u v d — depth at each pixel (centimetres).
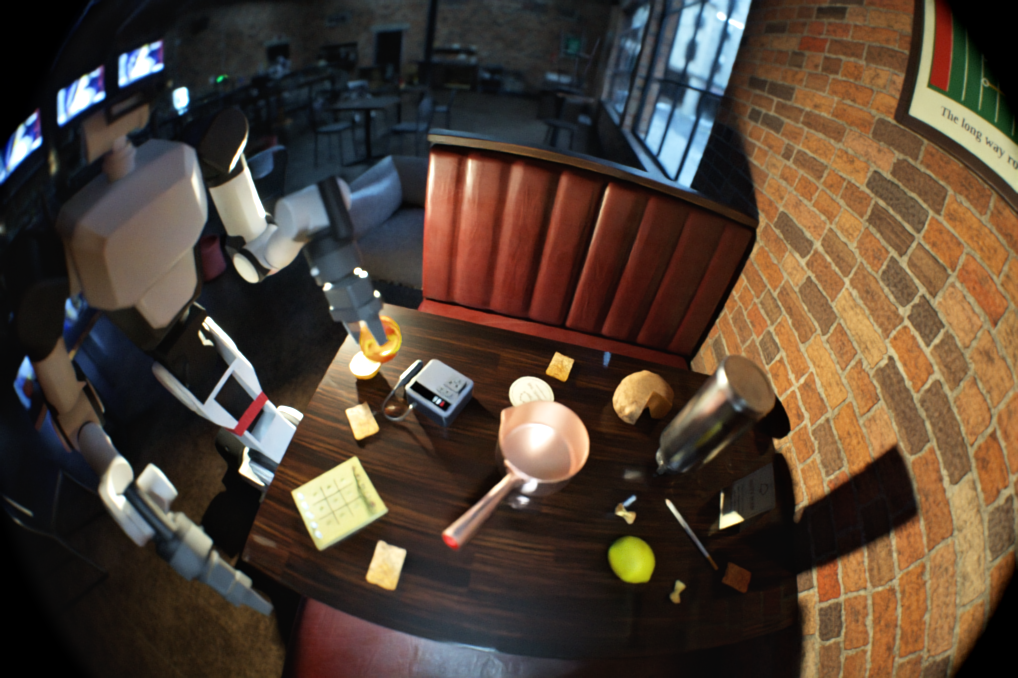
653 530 58.6
